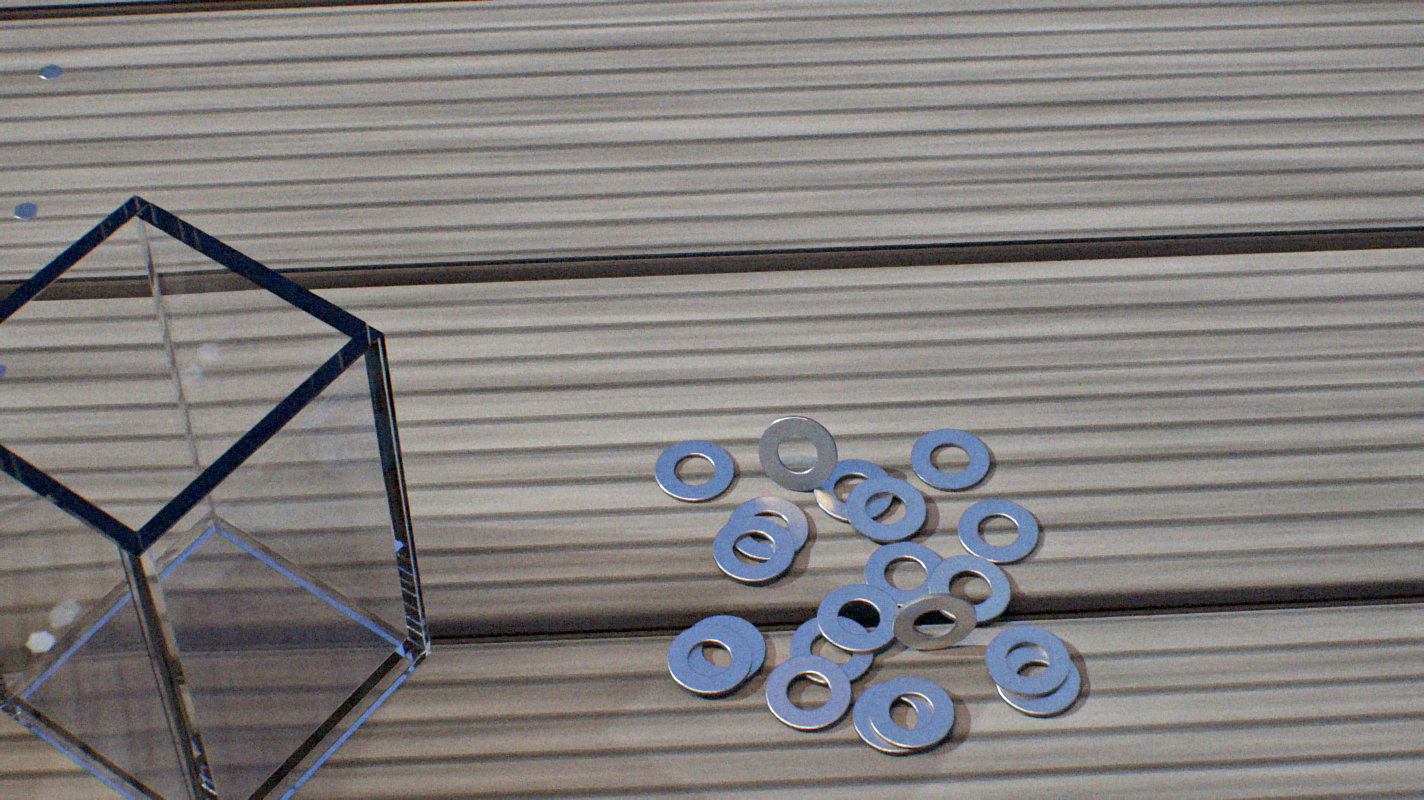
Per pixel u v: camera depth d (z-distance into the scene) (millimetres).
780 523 643
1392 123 745
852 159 736
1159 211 720
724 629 617
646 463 658
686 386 676
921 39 773
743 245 713
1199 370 678
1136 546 637
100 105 757
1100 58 766
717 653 616
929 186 728
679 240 714
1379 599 636
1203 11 781
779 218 720
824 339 687
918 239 714
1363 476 652
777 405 671
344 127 749
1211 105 751
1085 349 684
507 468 657
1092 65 764
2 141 747
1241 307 694
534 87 760
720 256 713
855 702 606
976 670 612
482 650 617
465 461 659
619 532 642
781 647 617
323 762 596
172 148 743
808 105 753
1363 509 644
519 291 701
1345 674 609
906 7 784
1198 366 679
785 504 645
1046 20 779
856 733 600
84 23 784
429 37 777
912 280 702
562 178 732
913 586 629
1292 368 678
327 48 774
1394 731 598
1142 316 692
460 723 603
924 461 655
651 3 786
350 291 702
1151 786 588
